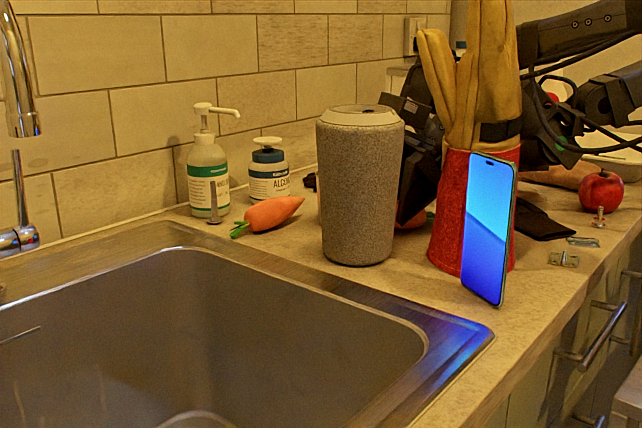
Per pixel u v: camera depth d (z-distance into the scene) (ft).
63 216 2.620
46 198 2.540
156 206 3.009
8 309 2.043
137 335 2.487
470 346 1.751
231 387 2.604
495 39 1.990
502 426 1.962
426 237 2.656
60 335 2.211
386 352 1.987
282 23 3.450
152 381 2.584
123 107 2.744
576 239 2.580
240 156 3.405
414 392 1.544
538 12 4.553
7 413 2.092
